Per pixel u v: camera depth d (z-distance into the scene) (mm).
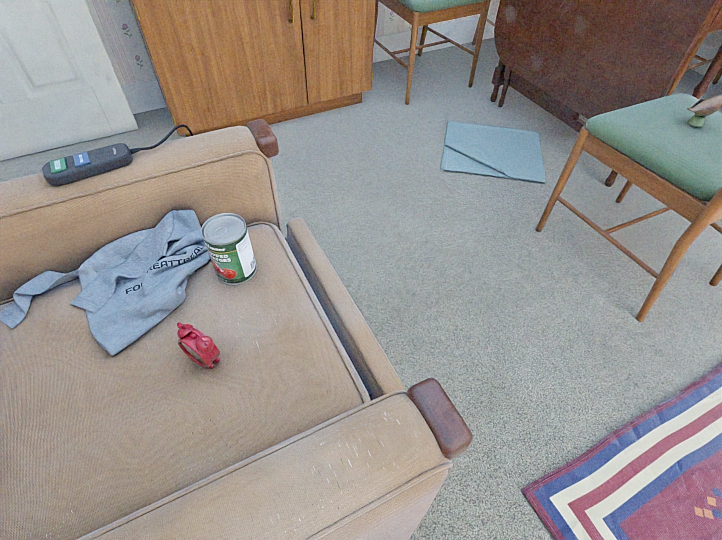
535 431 1109
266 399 651
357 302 1369
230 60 1707
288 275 815
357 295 1387
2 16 1508
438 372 1214
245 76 1778
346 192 1723
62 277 776
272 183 918
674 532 958
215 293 772
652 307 1373
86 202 753
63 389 652
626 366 1234
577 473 1033
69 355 696
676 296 1403
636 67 1447
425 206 1674
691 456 1066
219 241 708
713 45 2372
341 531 432
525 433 1105
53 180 726
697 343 1288
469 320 1330
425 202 1690
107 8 1762
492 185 1766
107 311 747
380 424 478
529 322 1329
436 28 2520
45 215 734
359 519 437
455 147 1883
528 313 1351
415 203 1685
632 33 1421
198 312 750
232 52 1689
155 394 645
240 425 620
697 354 1263
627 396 1174
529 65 1847
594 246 1547
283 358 698
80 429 612
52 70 1685
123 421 615
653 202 1712
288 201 1682
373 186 1750
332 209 1655
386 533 516
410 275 1445
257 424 625
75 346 710
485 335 1296
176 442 598
